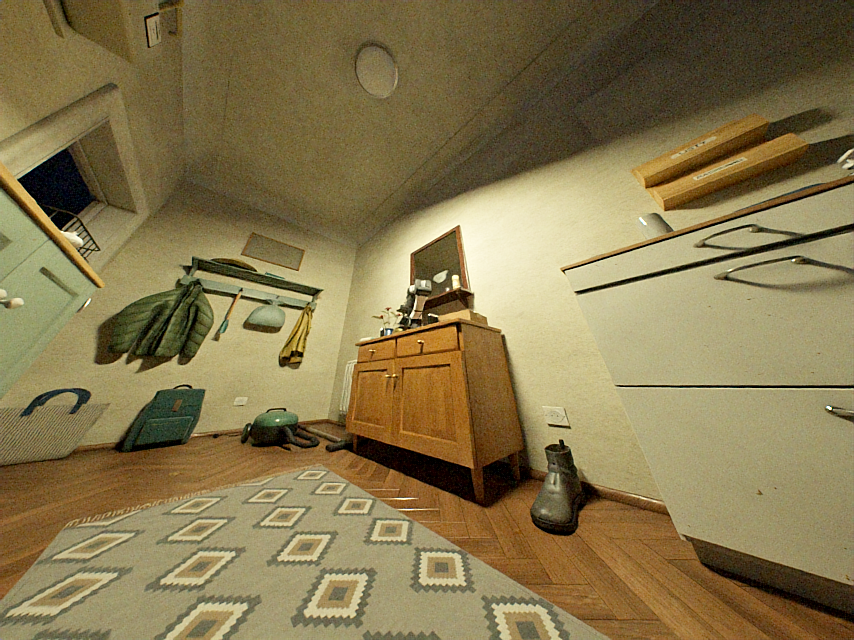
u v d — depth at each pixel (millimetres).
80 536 568
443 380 921
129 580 438
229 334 2012
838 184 479
